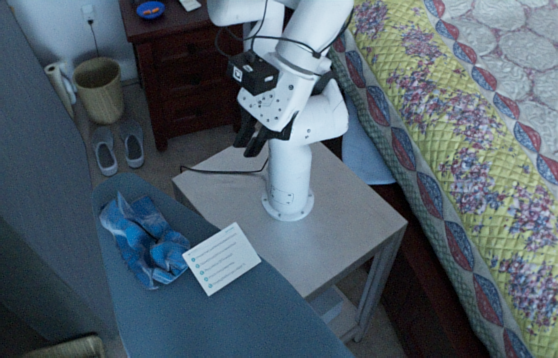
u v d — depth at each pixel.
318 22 0.837
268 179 1.323
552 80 1.578
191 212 1.307
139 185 1.352
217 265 1.189
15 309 1.503
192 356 1.095
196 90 2.224
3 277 1.373
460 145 1.433
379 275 1.537
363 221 1.369
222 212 1.377
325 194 1.416
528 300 1.210
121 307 1.156
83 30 2.429
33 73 1.892
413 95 1.561
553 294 1.172
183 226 1.283
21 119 1.600
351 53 1.802
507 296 1.269
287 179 1.264
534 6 1.812
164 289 1.185
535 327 1.186
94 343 1.734
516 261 1.253
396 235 1.378
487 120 1.458
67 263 1.594
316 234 1.344
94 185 2.320
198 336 1.122
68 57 2.510
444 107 1.497
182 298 1.173
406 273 1.673
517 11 1.787
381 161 1.821
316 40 0.851
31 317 1.561
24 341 1.885
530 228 1.261
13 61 1.683
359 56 1.754
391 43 1.663
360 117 1.833
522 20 1.764
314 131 1.161
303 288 1.257
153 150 2.441
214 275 1.179
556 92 1.546
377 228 1.357
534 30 1.734
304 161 1.233
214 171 1.448
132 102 2.622
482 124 1.446
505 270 1.272
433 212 1.541
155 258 1.172
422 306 1.617
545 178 1.346
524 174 1.352
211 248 1.195
